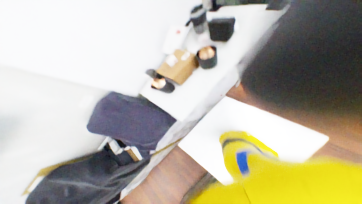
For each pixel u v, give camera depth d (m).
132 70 0.454
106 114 0.422
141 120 0.473
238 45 0.384
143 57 0.449
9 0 0.195
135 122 0.469
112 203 0.682
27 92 0.299
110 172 0.480
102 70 0.376
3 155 0.360
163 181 1.427
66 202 0.519
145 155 0.600
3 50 0.223
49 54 0.269
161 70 0.395
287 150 0.332
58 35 0.259
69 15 0.251
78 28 0.273
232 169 0.198
